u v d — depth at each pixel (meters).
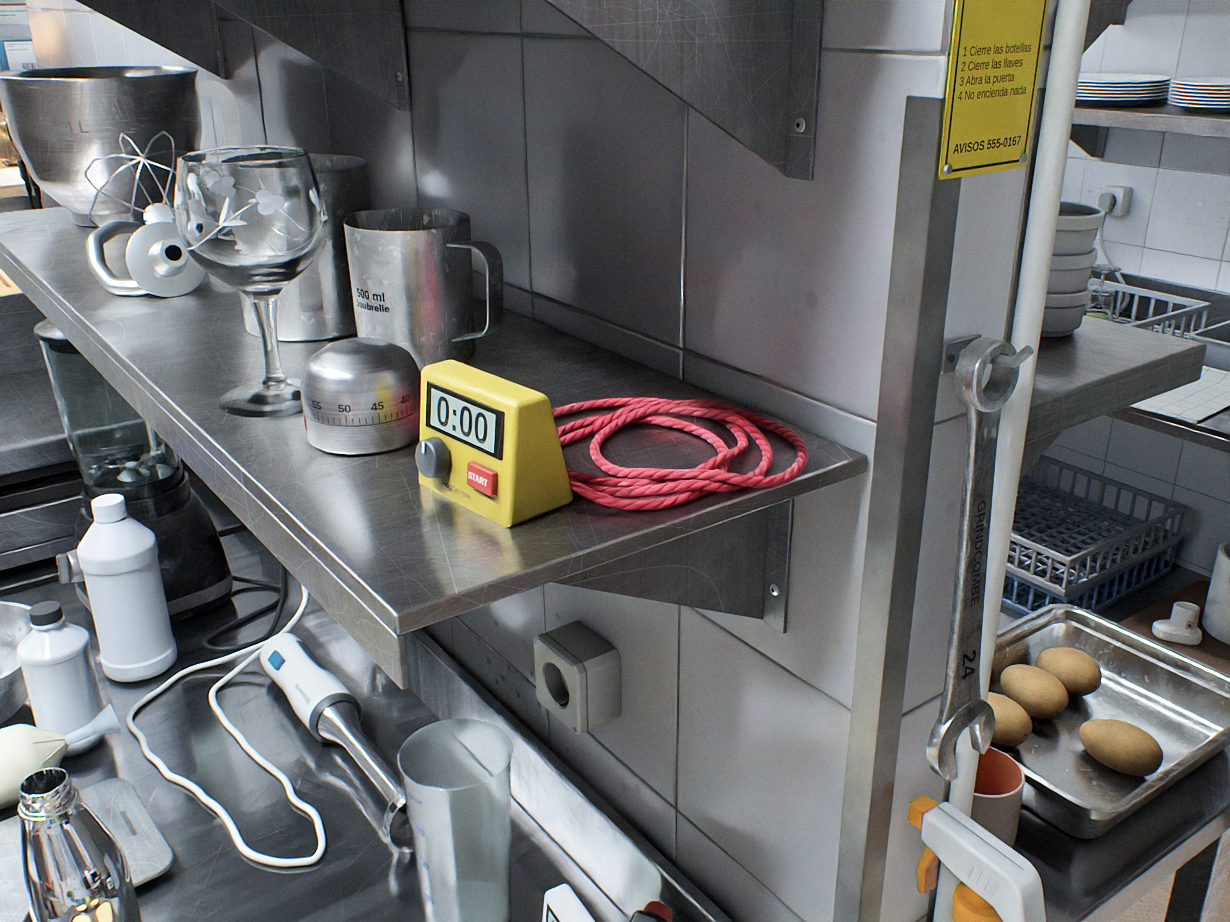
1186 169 2.757
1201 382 2.407
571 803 1.045
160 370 0.808
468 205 0.978
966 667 0.679
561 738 1.078
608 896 1.030
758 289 0.698
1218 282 2.759
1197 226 2.768
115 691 1.340
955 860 0.713
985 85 0.568
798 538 0.723
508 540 0.554
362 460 0.650
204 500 1.841
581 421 0.689
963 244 0.602
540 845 1.091
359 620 0.530
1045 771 1.181
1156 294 2.741
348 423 0.644
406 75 1.006
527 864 1.068
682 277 0.757
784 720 0.782
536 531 0.562
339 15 0.975
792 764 0.786
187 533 1.454
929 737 0.689
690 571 0.707
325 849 1.090
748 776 0.834
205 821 1.129
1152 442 2.999
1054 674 1.291
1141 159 2.842
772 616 0.756
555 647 0.950
